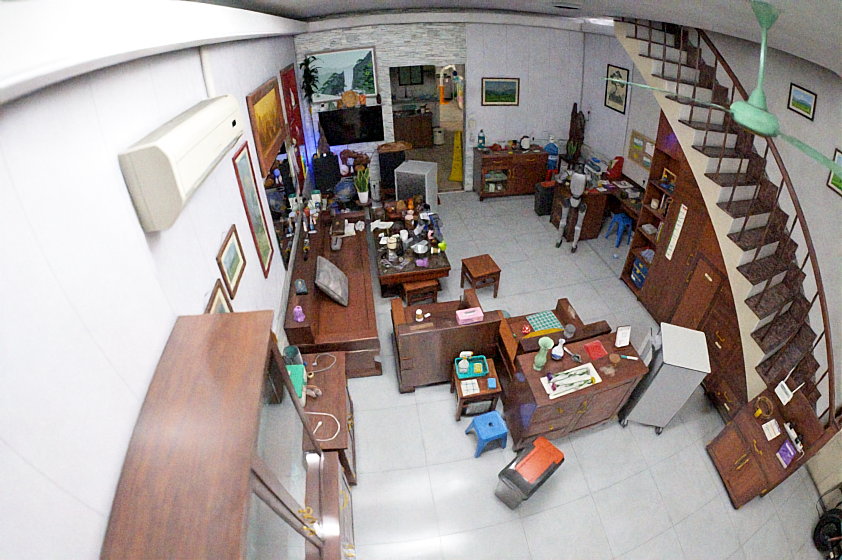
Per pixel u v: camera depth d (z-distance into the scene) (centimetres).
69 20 42.1
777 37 83.9
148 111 113.3
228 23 134.2
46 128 61.8
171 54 128.6
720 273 224.6
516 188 584.6
